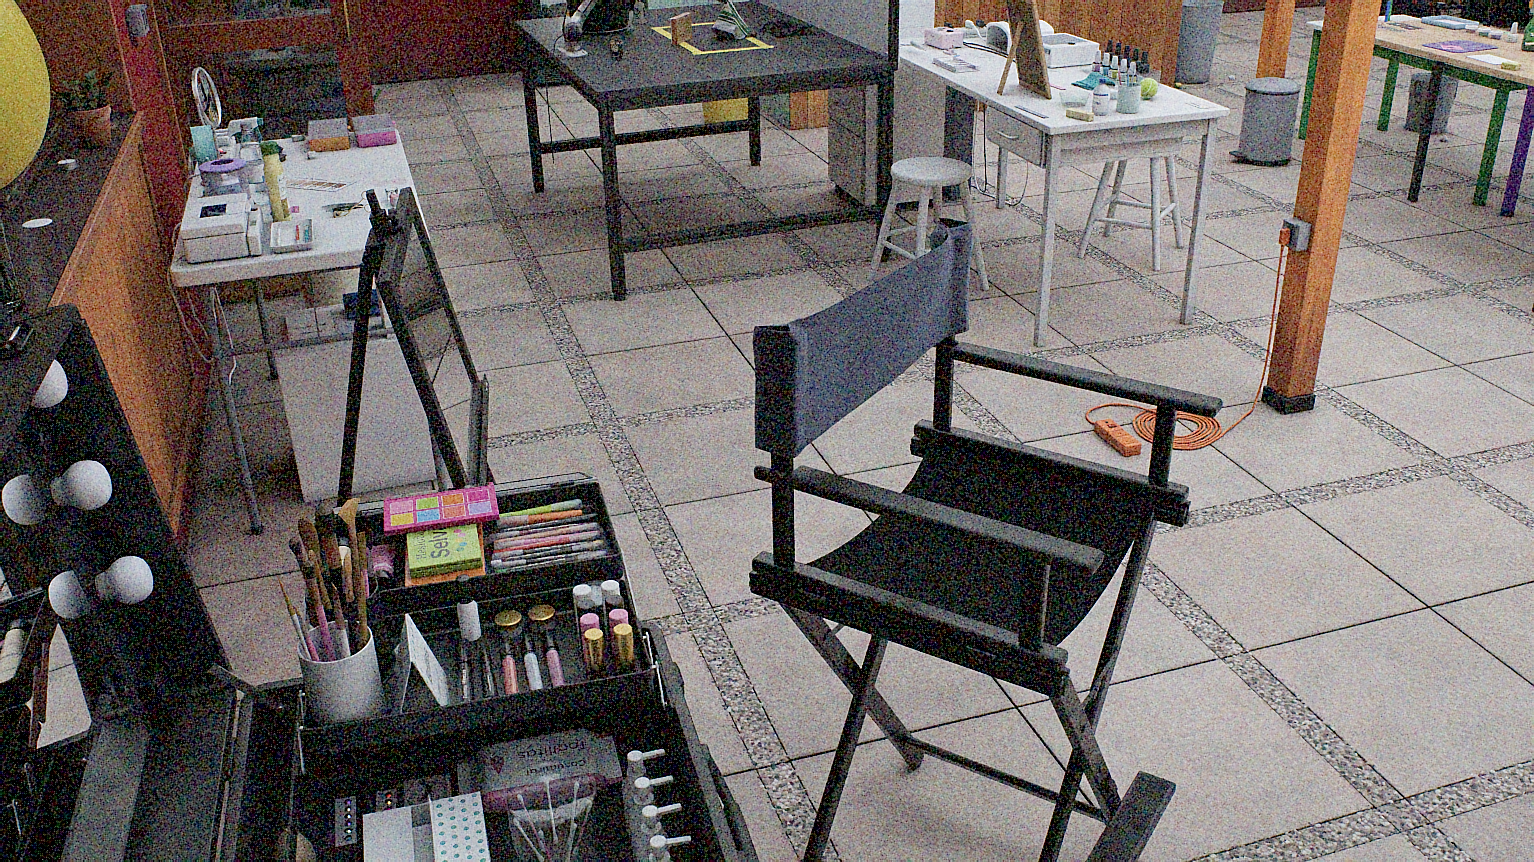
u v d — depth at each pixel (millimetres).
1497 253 5185
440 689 1351
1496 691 2778
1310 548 3298
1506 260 5113
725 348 4498
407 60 8389
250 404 4187
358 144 3995
